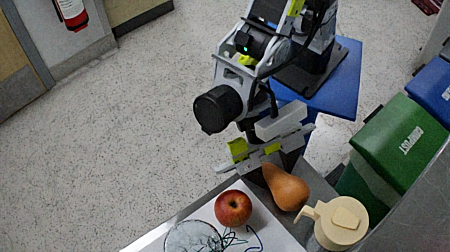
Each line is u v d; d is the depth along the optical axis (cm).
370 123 104.4
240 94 49.1
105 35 202.0
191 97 190.1
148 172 164.0
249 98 46.9
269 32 45.5
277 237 57.2
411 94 112.0
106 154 170.1
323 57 70.1
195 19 230.5
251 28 47.2
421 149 95.4
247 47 47.9
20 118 185.7
